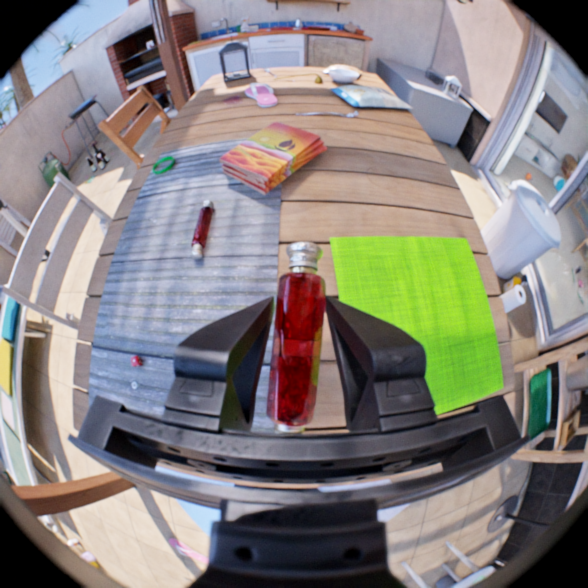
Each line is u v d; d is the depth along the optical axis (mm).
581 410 413
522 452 593
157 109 844
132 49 1083
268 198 458
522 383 936
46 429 786
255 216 441
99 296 395
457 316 363
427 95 1285
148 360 339
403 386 68
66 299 1178
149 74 1381
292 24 1351
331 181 479
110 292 386
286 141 462
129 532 591
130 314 369
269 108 629
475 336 348
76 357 334
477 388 312
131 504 704
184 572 501
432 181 493
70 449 775
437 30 1009
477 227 442
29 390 876
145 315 368
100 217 638
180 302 377
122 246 426
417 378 70
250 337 97
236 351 80
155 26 507
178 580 440
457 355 337
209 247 416
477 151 1506
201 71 1536
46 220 407
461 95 1359
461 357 335
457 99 1286
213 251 413
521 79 538
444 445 54
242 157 438
